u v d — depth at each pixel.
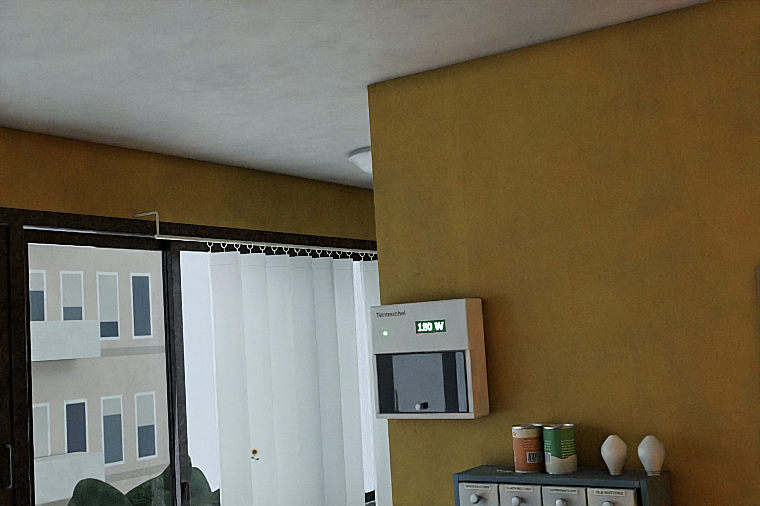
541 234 2.331
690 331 2.115
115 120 2.879
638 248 2.190
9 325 2.838
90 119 2.848
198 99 2.694
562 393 2.283
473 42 2.318
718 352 2.078
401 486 2.534
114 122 2.903
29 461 2.836
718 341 2.079
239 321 3.439
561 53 2.320
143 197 3.316
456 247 2.467
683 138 2.141
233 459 3.388
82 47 2.177
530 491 2.123
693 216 2.121
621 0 2.080
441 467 2.466
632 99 2.213
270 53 2.308
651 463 2.044
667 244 2.152
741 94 2.073
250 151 3.462
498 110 2.413
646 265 2.178
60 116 2.791
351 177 4.151
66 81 2.439
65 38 2.109
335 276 4.049
